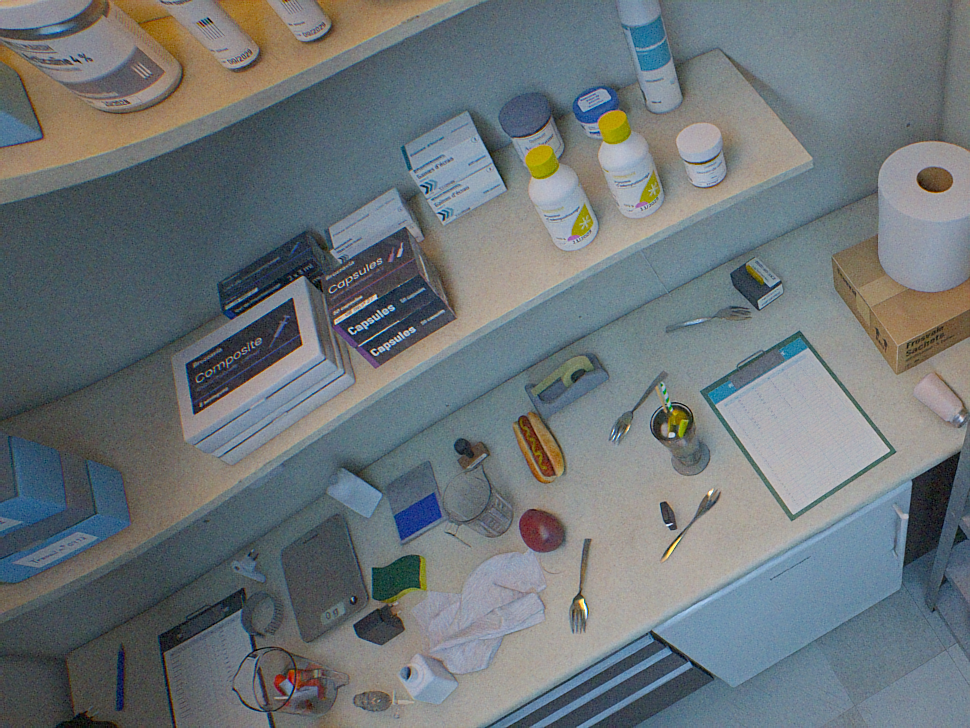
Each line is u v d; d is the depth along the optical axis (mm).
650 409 1448
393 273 819
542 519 1299
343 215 943
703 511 1377
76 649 1257
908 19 1242
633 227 962
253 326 819
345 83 792
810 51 1199
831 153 1455
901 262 1355
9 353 809
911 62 1343
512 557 1336
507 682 1268
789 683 2163
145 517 816
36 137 537
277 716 1227
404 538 1340
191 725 1209
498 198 985
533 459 1365
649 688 1770
